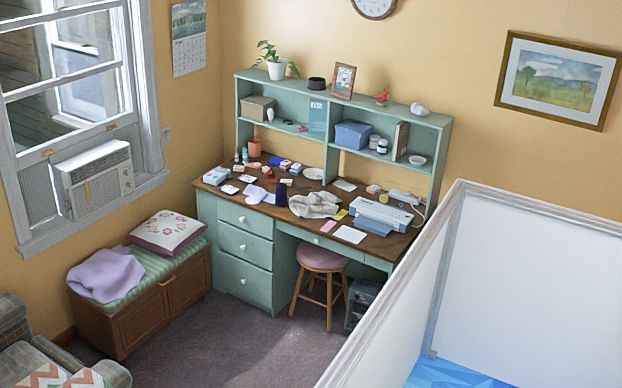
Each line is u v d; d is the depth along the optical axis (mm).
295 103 3229
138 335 2845
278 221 2908
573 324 1721
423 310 1815
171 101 3163
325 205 2923
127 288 2722
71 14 2474
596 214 2592
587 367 1761
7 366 2226
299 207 2909
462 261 1827
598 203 2566
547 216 1584
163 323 3015
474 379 1962
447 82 2727
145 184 3116
